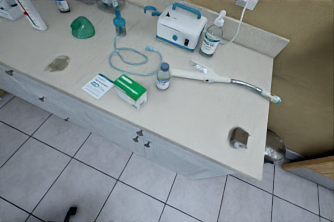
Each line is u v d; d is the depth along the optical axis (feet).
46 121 4.422
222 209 3.955
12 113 4.399
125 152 4.309
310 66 2.401
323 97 2.739
